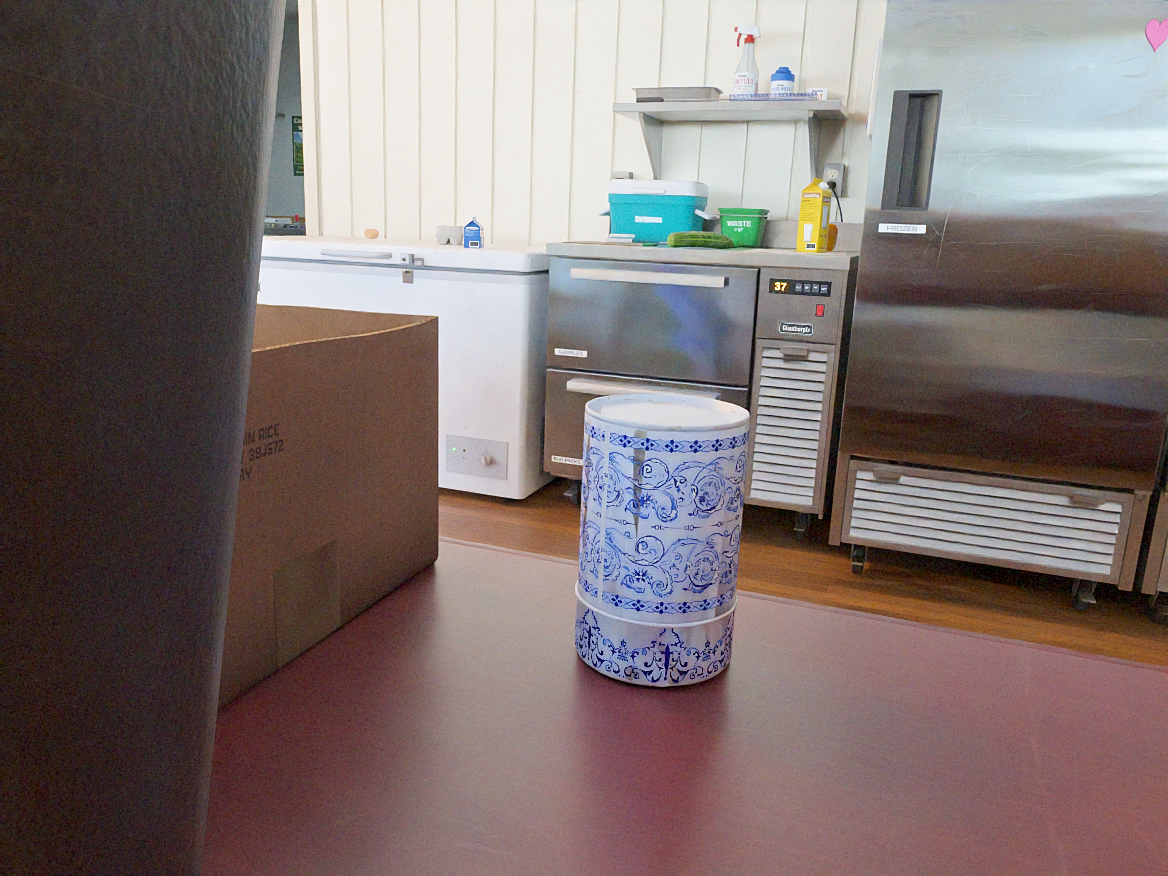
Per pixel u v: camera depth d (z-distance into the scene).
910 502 2.371
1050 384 2.161
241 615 0.374
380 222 3.978
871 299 2.271
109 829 0.089
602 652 0.405
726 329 2.654
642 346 2.760
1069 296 2.108
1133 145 2.002
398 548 0.491
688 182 3.080
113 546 0.082
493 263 2.906
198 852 0.112
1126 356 2.091
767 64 3.256
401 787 0.326
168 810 0.099
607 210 3.245
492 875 0.284
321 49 3.910
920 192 2.200
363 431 0.443
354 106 3.907
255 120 0.091
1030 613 2.367
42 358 0.070
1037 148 2.071
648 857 0.295
